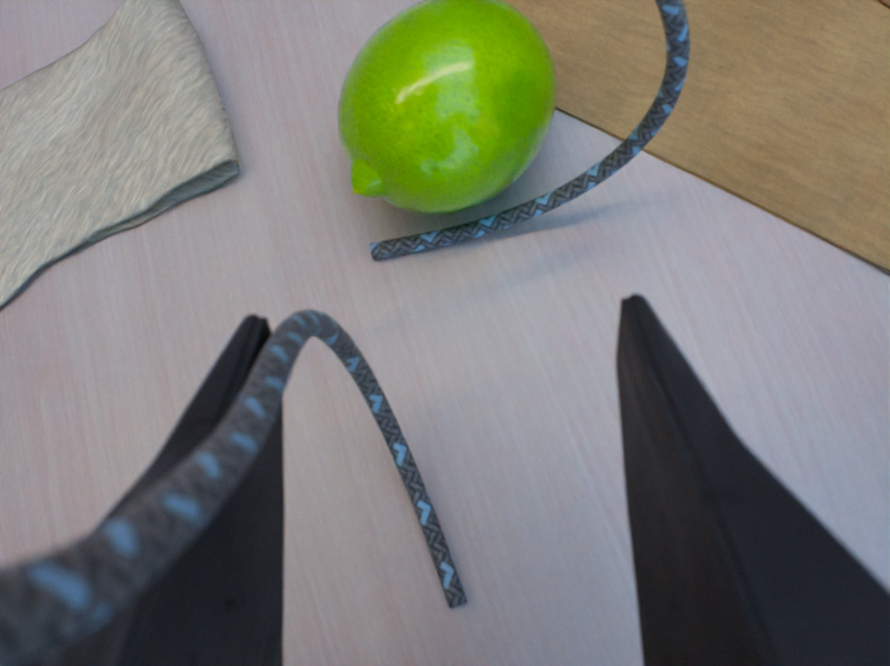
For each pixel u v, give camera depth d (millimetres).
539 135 173
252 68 222
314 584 175
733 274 188
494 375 186
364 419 186
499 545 174
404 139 160
